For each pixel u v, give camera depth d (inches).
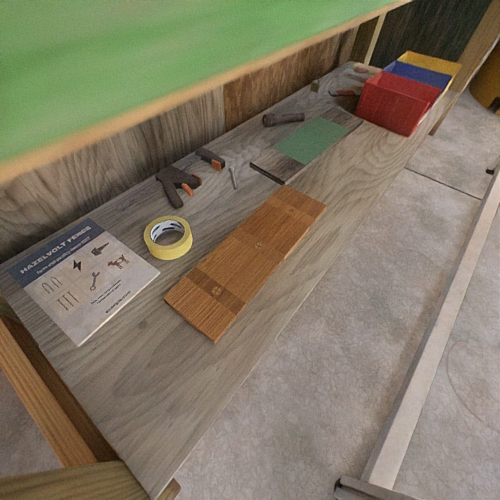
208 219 26.58
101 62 2.82
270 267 22.47
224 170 31.51
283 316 20.63
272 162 31.61
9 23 2.16
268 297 21.58
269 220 25.80
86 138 4.21
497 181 37.24
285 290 22.03
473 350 28.10
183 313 19.68
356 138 37.07
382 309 30.58
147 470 14.79
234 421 23.44
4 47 2.21
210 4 3.44
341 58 60.00
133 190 28.76
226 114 39.81
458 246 36.85
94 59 2.76
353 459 22.14
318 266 23.63
